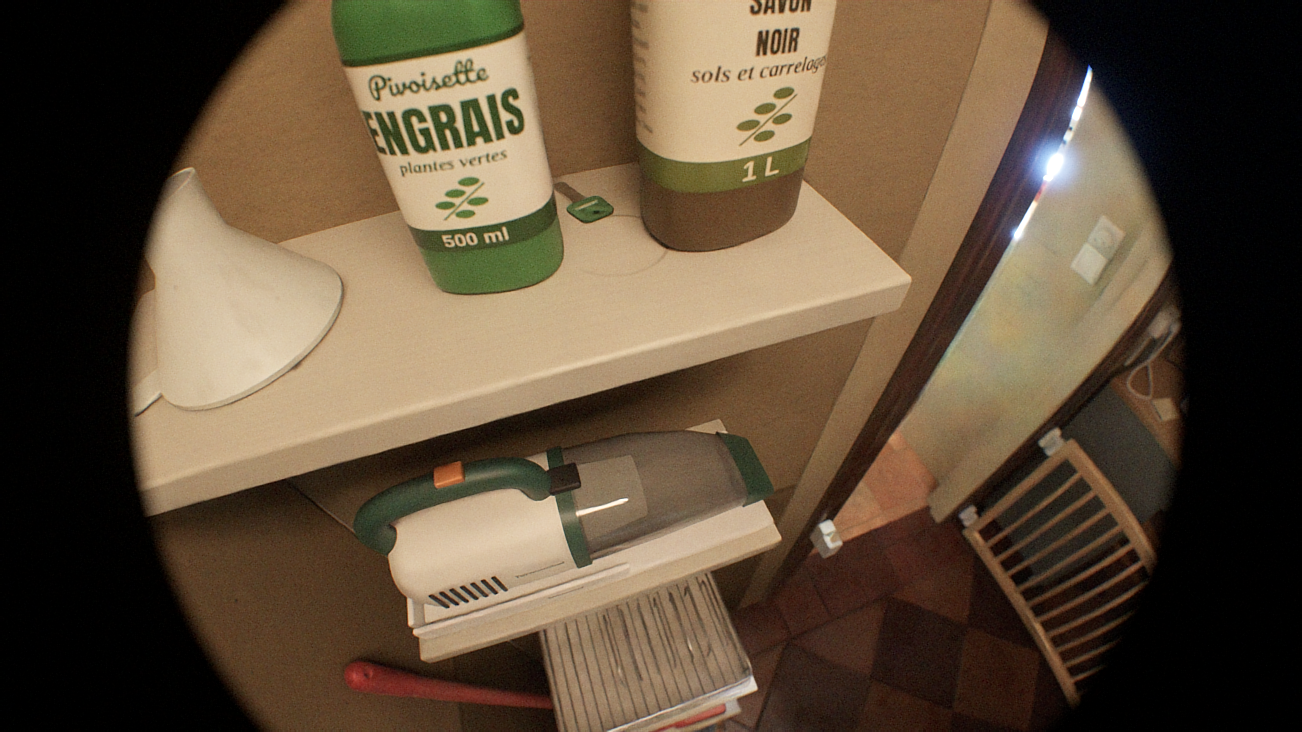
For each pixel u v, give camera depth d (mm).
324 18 185
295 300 190
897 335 570
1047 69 321
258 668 282
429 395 177
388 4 122
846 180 367
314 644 363
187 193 146
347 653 408
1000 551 1668
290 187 236
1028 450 1332
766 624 1550
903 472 1908
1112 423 1148
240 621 283
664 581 455
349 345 196
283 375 185
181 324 160
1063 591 1544
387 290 219
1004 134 377
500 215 184
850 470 828
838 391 631
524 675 1032
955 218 442
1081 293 1113
